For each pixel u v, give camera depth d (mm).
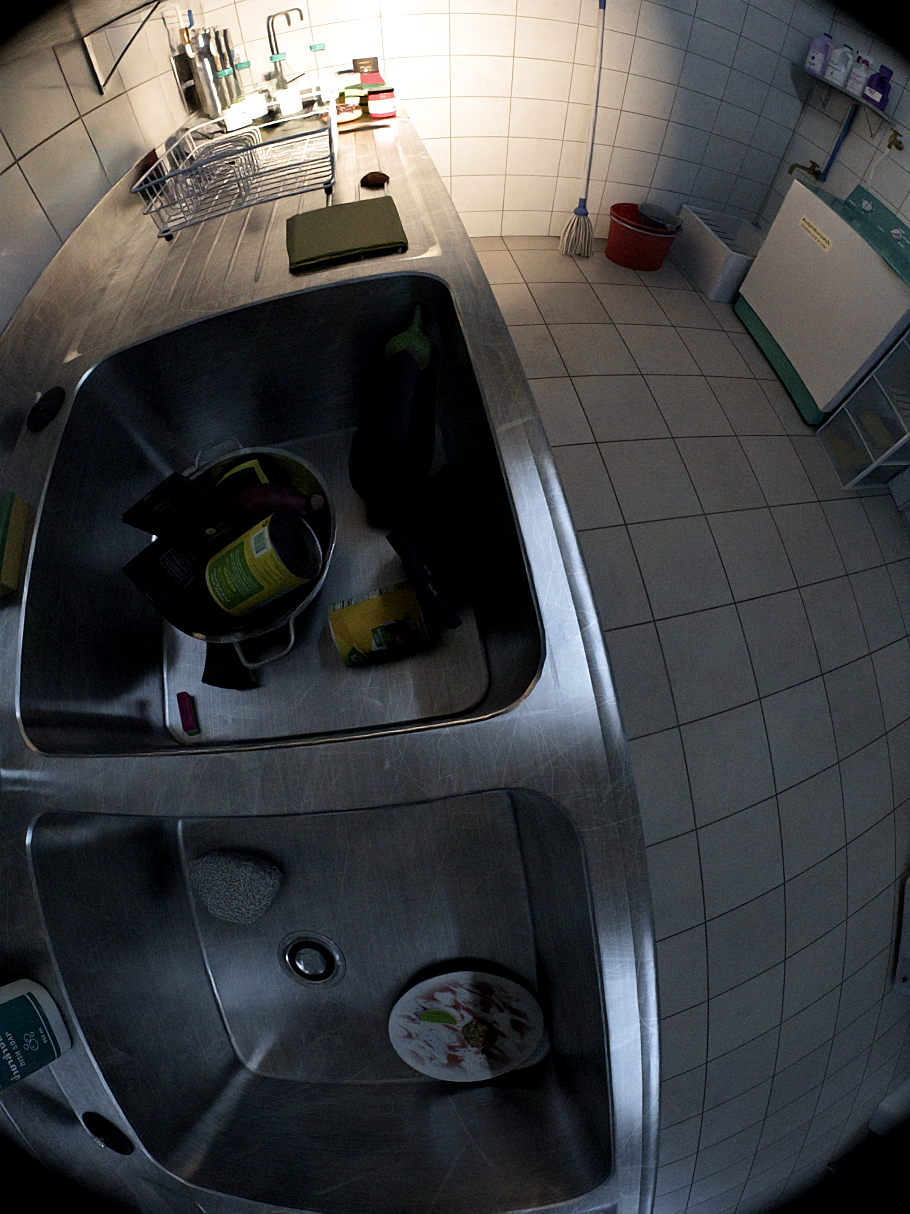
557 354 1505
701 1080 697
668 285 1693
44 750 278
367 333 498
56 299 408
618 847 253
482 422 380
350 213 471
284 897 453
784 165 1158
